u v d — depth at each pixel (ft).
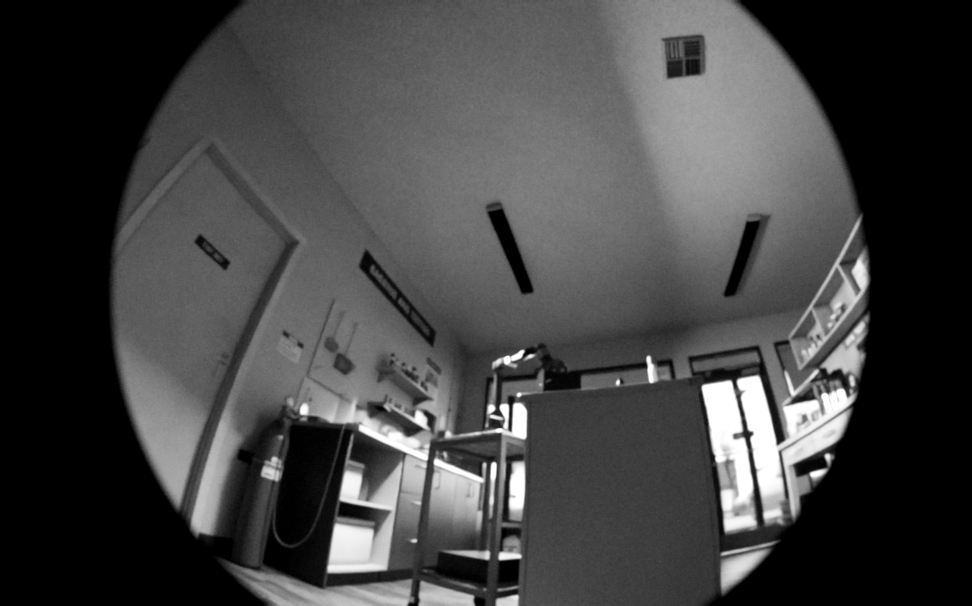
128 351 3.649
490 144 7.843
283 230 7.066
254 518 4.365
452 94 6.882
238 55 5.604
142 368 3.840
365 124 7.514
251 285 6.263
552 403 3.654
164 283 4.424
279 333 6.552
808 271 10.084
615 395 3.469
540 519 2.967
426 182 8.847
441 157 8.209
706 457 2.774
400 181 8.855
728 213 8.670
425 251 11.020
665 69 5.871
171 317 4.494
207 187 5.349
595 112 6.948
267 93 6.532
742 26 4.773
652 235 9.703
